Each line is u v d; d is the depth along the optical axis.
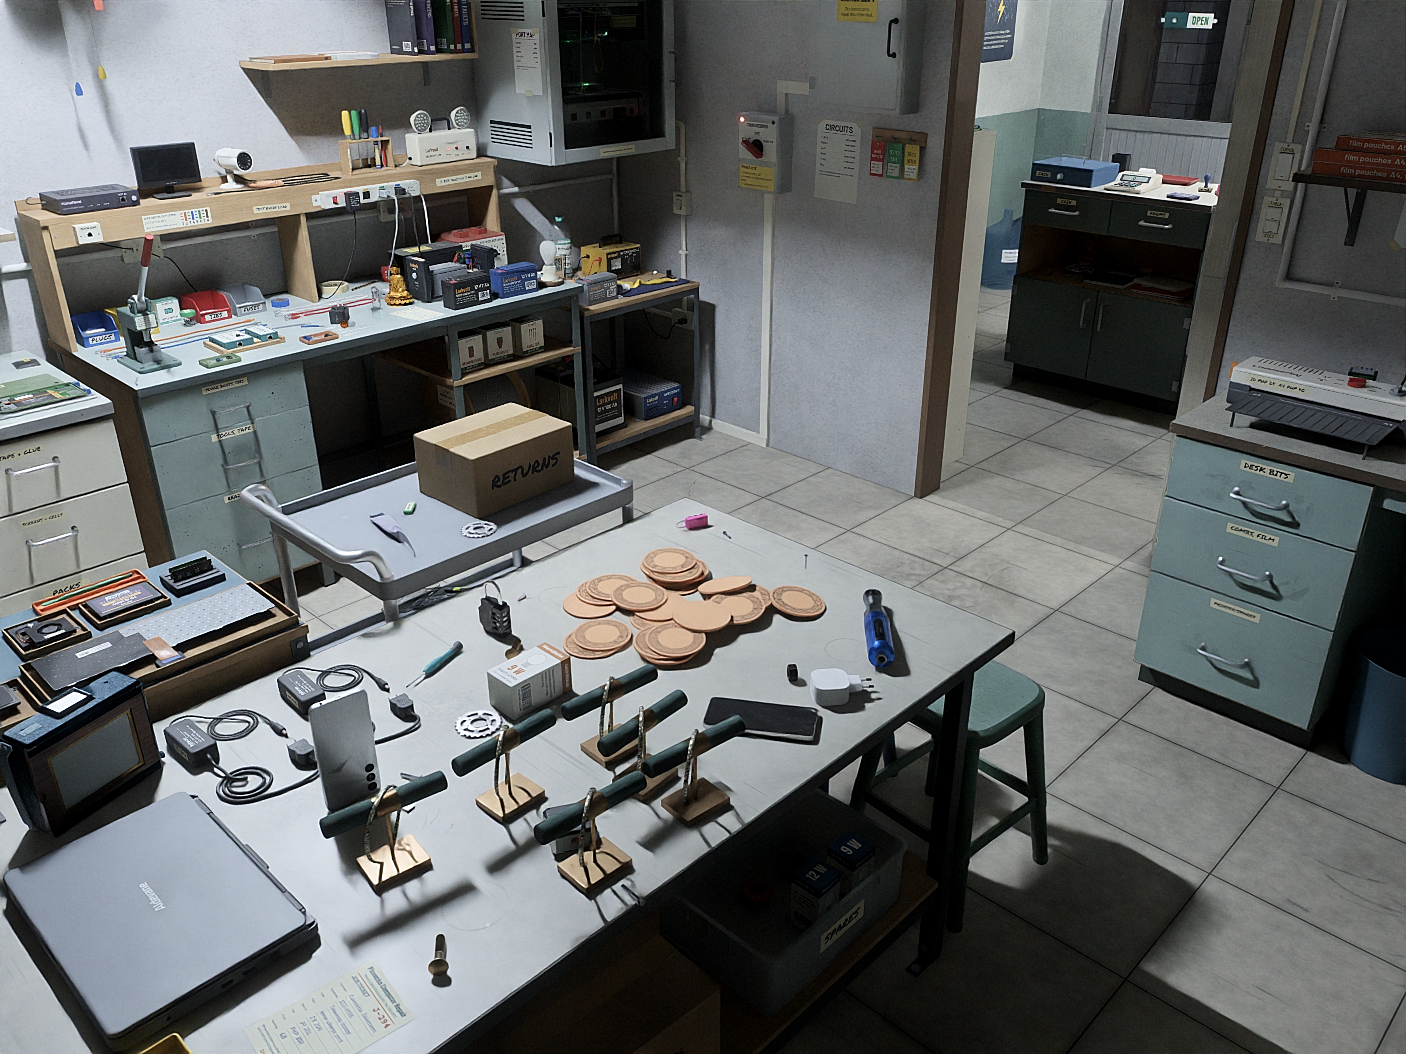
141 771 1.584
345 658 1.873
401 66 3.976
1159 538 2.894
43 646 1.793
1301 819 2.628
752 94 4.193
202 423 3.163
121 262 3.509
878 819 2.630
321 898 1.387
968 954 2.269
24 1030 1.216
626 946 1.815
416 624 1.971
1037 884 2.442
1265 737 2.909
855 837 2.089
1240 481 2.703
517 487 2.309
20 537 2.921
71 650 1.769
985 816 2.639
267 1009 1.239
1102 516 4.091
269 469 3.351
